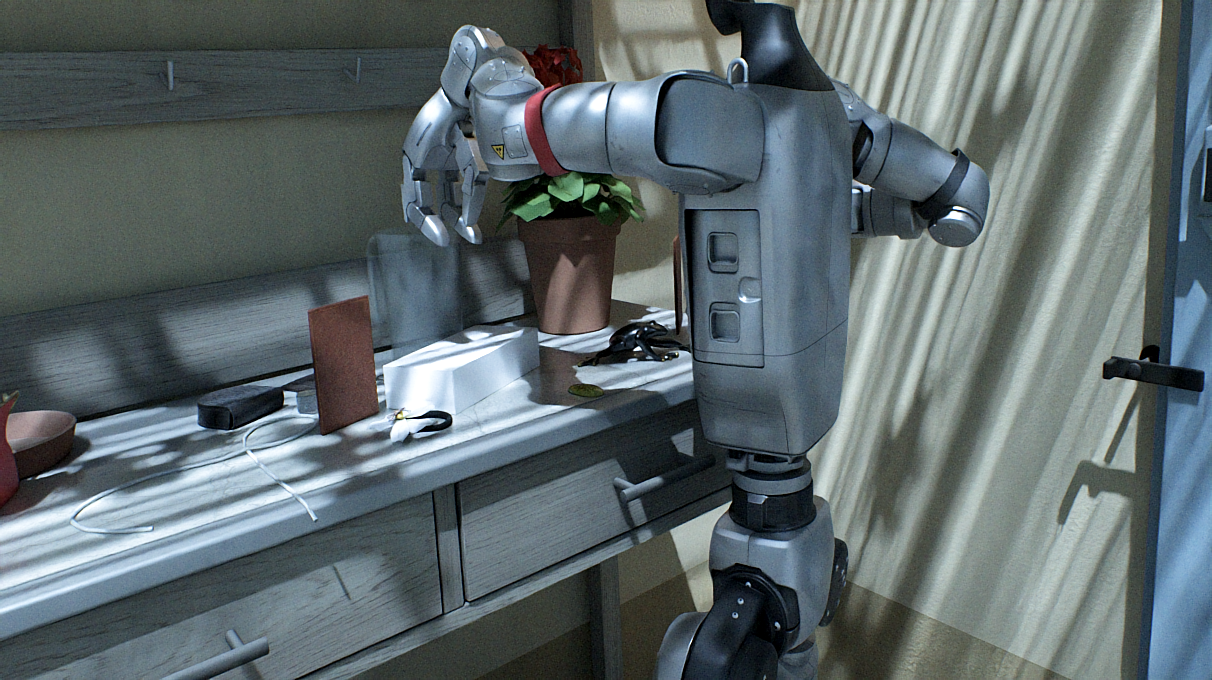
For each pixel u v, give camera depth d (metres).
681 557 1.790
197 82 1.084
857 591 1.704
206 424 0.969
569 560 0.959
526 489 0.906
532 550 0.919
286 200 1.204
